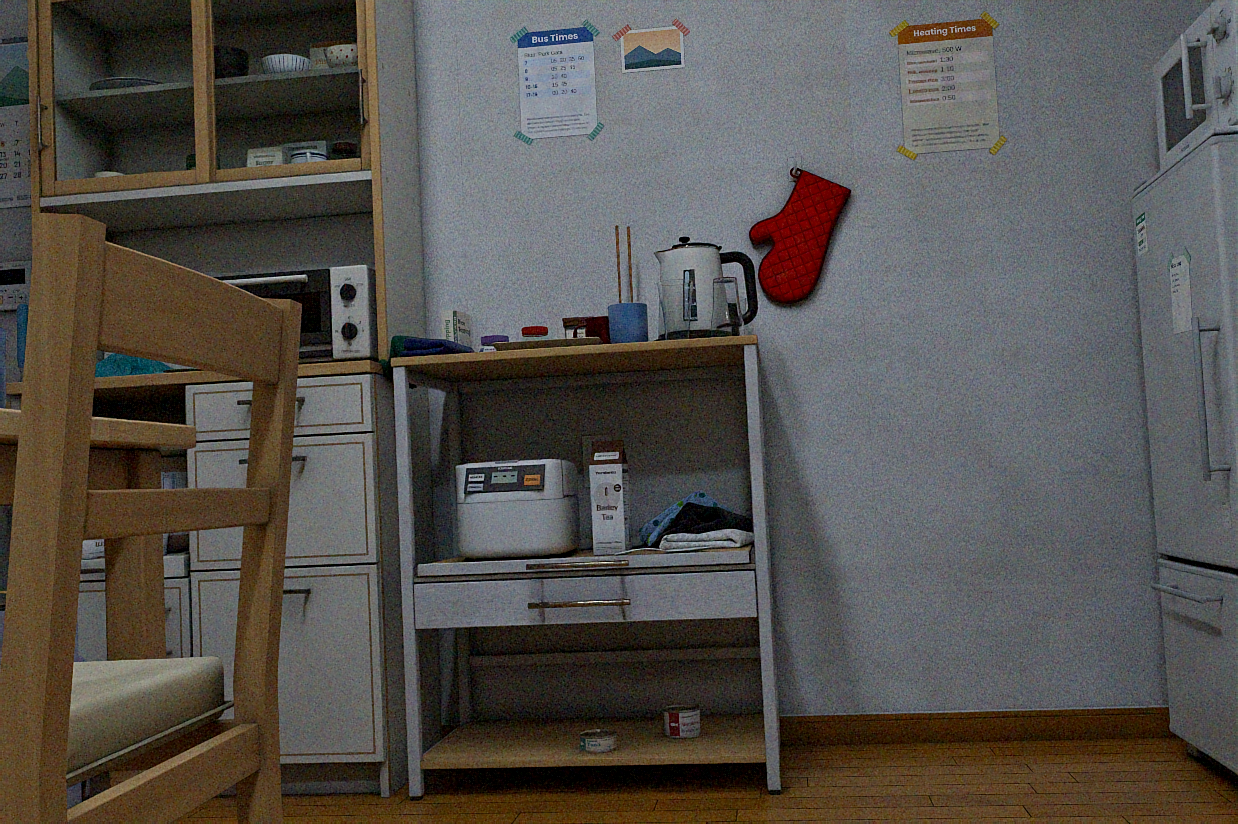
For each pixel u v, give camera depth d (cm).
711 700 274.0
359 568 242.7
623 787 240.5
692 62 282.2
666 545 252.3
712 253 252.5
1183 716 236.7
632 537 274.2
